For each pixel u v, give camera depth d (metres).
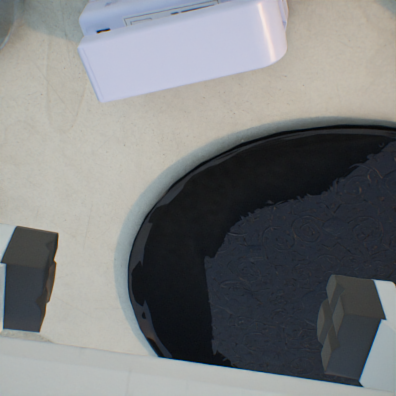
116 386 0.118
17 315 0.163
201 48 0.334
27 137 0.450
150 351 0.563
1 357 0.119
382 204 0.435
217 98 0.409
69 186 0.469
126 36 0.333
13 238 0.164
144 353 0.565
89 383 0.118
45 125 0.441
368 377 0.166
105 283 0.522
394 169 0.418
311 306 0.499
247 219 0.460
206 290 0.507
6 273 0.157
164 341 0.549
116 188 0.464
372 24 0.367
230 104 0.410
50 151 0.454
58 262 0.516
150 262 0.498
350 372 0.168
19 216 0.494
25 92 0.429
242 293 0.503
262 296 0.501
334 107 0.400
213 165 0.435
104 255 0.504
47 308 0.551
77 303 0.541
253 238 0.469
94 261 0.510
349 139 0.408
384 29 0.368
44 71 0.417
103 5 0.364
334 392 0.126
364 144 0.410
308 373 0.545
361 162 0.418
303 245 0.466
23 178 0.472
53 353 0.123
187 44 0.333
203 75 0.343
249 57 0.335
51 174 0.465
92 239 0.496
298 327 0.515
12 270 0.156
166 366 0.124
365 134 0.404
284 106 0.405
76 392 0.116
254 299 0.505
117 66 0.343
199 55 0.336
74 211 0.483
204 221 0.466
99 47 0.338
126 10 0.357
